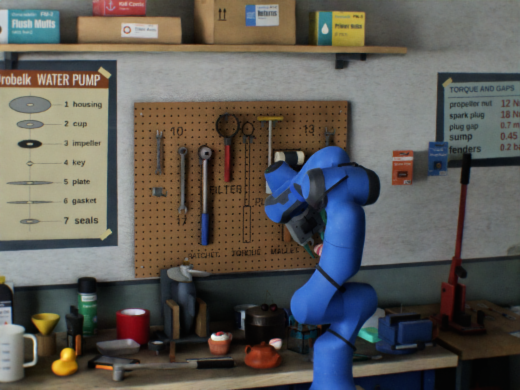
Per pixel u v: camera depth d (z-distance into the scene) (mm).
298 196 3072
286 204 3144
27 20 3279
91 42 3375
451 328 3744
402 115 3996
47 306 3658
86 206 3654
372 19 3902
